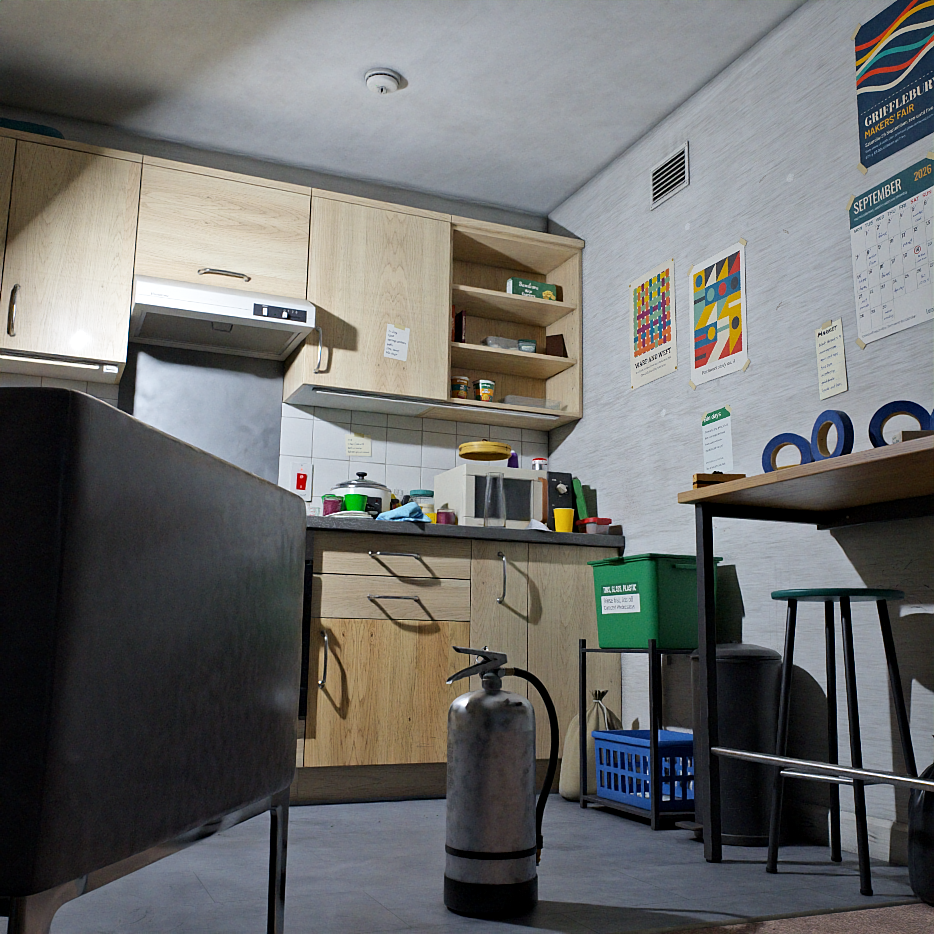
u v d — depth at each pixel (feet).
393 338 12.360
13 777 2.691
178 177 11.608
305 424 12.840
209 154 12.937
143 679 3.227
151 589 3.292
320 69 11.181
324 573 11.813
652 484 11.684
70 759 2.806
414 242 12.688
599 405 12.974
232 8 10.132
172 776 3.434
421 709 10.896
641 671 11.565
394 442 13.286
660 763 9.525
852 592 7.360
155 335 11.916
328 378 11.944
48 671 2.750
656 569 9.841
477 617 11.328
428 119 12.212
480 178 13.729
